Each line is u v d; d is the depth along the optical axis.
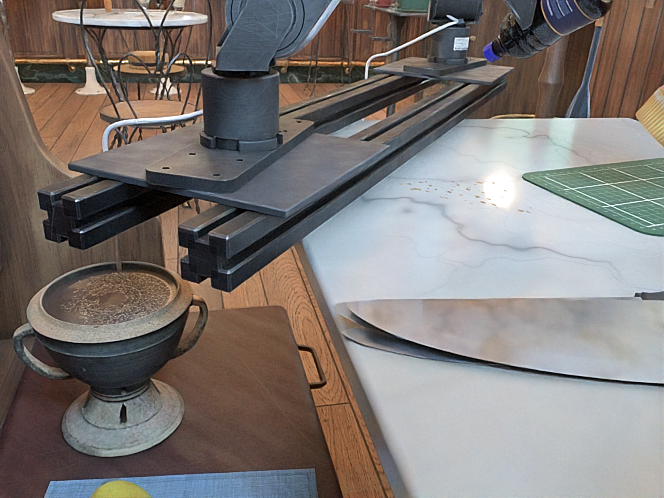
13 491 0.578
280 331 0.853
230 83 0.461
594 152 0.749
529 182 0.626
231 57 0.443
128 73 2.878
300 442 0.655
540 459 0.266
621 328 0.340
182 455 0.630
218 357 0.791
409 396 0.302
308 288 1.960
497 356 0.325
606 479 0.256
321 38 5.337
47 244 0.824
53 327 0.560
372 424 0.299
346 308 0.356
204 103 0.483
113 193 0.448
